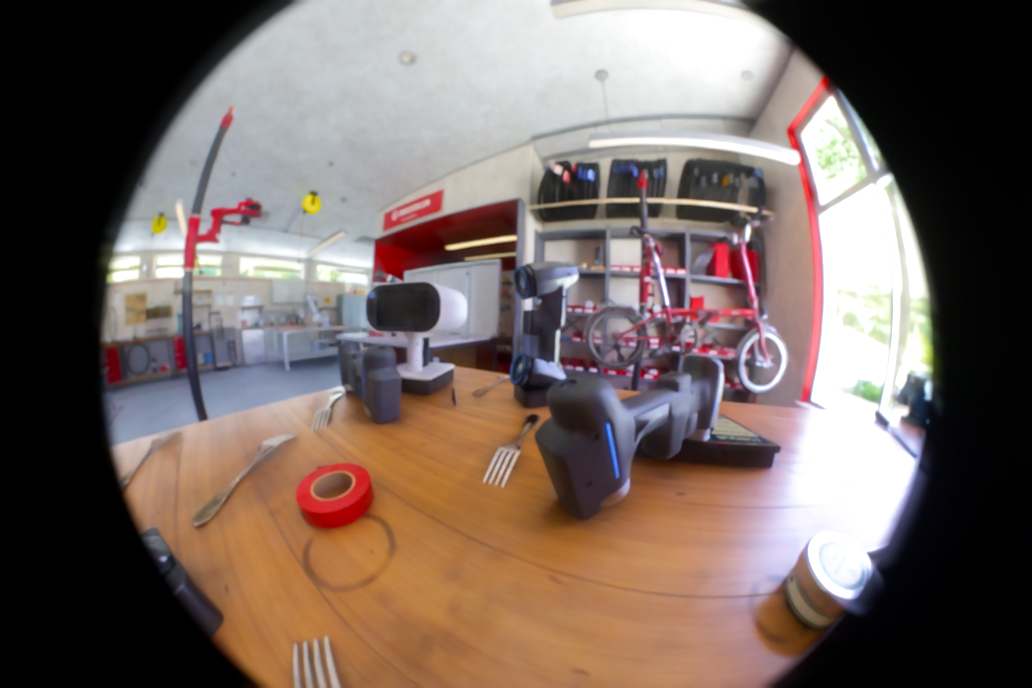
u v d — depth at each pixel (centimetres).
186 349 50.0
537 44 92.2
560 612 8.8
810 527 8.2
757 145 80.5
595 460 14.6
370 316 44.8
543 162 262.4
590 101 152.0
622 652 5.8
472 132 199.5
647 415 17.6
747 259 168.5
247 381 251.6
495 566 12.0
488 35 82.6
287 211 254.7
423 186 298.2
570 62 108.4
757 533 10.6
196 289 220.9
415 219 308.8
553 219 245.8
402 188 292.8
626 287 261.0
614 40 78.7
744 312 101.3
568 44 90.0
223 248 258.8
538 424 35.0
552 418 16.5
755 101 80.7
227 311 307.6
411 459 23.6
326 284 554.6
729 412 37.1
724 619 5.6
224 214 53.1
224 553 5.6
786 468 17.0
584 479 14.7
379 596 8.5
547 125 192.1
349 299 598.3
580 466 14.4
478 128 193.9
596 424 14.2
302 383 283.8
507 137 212.1
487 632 7.5
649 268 141.6
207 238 49.3
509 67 116.3
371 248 515.7
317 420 27.4
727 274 182.1
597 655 6.0
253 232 265.2
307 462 19.0
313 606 6.2
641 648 5.8
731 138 89.0
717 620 5.7
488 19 67.7
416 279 352.3
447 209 284.7
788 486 14.1
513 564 12.2
